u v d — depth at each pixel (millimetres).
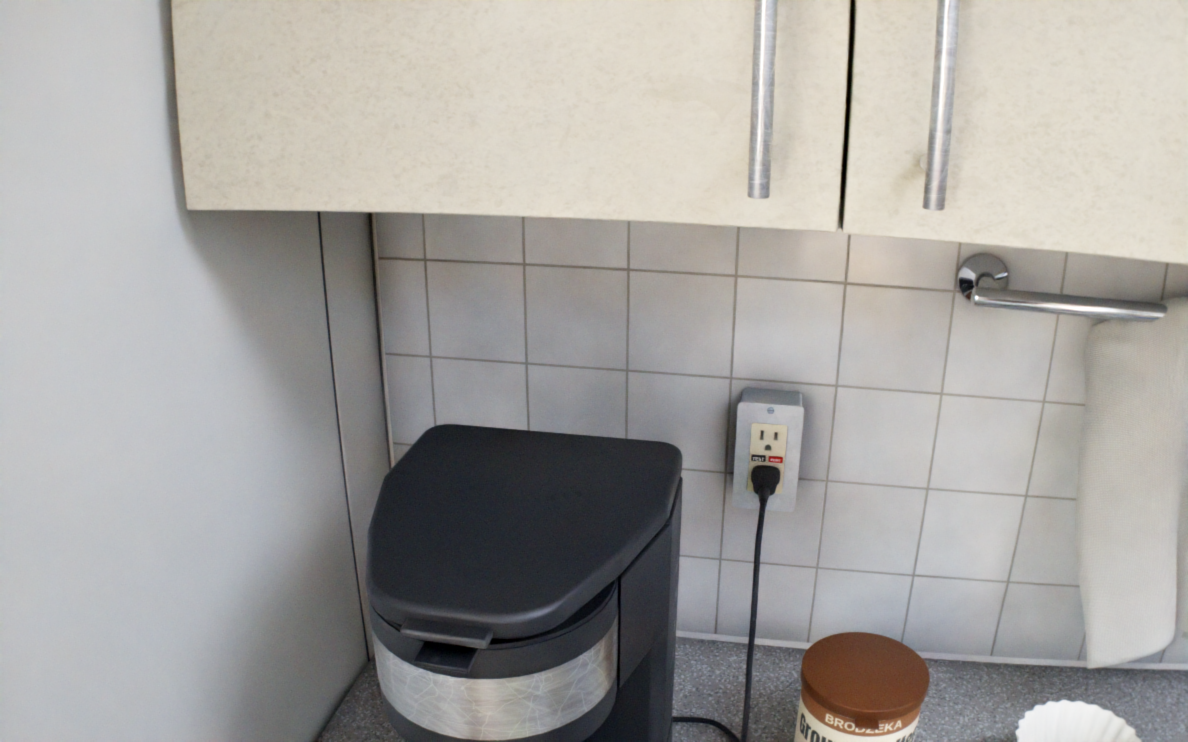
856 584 978
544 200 568
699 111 533
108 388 565
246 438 740
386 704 589
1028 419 881
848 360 893
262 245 740
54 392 514
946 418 896
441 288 939
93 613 557
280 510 802
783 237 862
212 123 586
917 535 945
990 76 496
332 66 559
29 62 458
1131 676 941
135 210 576
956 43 456
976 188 520
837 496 945
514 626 515
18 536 487
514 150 560
